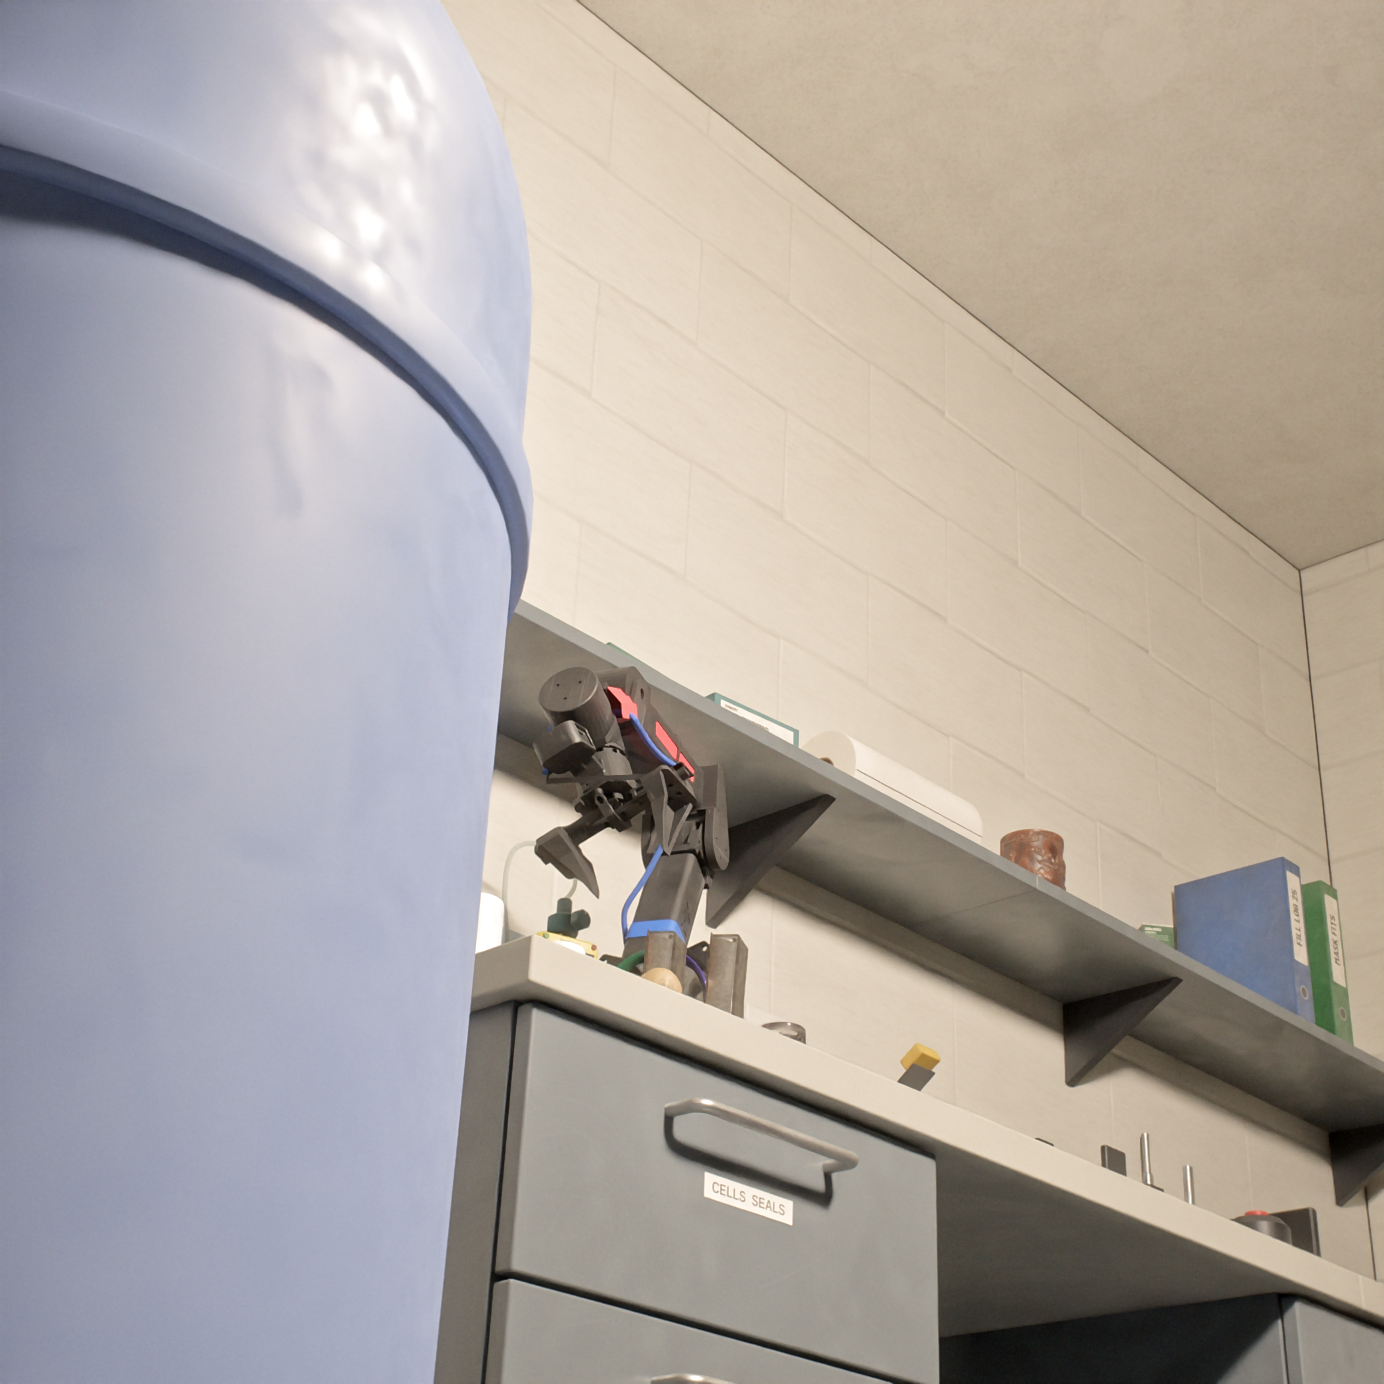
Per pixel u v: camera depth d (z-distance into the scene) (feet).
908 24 10.939
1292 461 14.147
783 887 10.025
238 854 2.247
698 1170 5.966
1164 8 10.795
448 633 2.670
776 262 11.528
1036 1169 7.037
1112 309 12.846
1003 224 12.221
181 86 2.543
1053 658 12.452
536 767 9.050
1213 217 12.114
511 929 8.682
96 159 2.414
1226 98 11.316
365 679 2.474
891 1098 6.590
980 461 12.498
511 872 8.764
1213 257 12.409
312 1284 2.199
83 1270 1.990
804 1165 6.297
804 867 10.016
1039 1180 7.040
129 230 2.426
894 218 12.209
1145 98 11.333
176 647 2.271
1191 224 12.170
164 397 2.370
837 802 9.388
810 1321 6.123
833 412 11.511
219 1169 2.124
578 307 10.166
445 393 2.719
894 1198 6.556
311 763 2.363
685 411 10.546
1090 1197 7.216
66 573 2.227
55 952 2.074
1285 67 11.116
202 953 2.179
